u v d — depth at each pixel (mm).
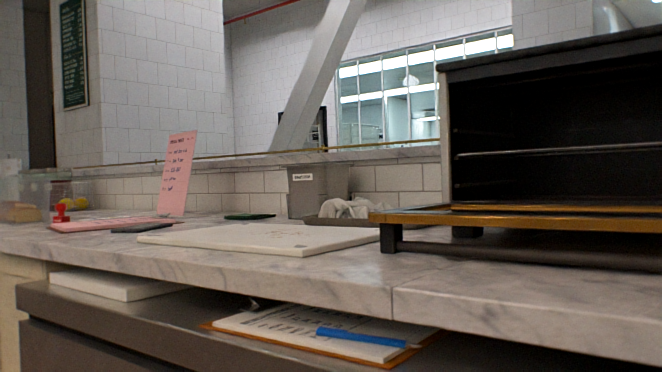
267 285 654
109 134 3268
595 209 741
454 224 659
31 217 1677
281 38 7469
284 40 7433
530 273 583
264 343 650
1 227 1531
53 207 2360
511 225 613
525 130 1141
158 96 3547
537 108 1124
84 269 1121
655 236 846
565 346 431
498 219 623
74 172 2591
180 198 1658
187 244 914
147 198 2210
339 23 4268
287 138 4678
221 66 3981
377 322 692
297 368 589
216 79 3941
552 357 567
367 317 718
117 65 3320
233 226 1153
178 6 3689
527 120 1138
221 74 3979
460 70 898
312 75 4469
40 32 7599
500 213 643
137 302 898
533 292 493
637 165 1008
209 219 1555
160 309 843
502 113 1120
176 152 1744
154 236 1000
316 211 1386
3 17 4938
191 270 753
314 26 7071
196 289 988
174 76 3650
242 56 8004
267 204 1750
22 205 1668
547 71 945
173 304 874
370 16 6490
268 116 7684
